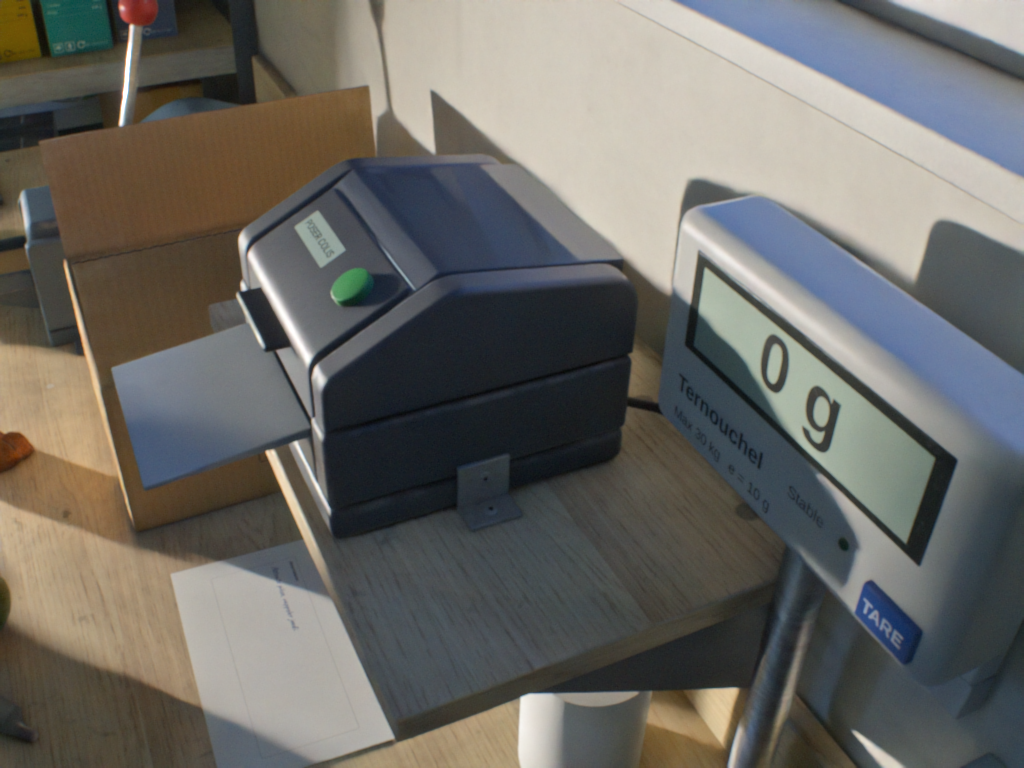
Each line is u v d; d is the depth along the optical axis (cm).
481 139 89.6
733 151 57.6
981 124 44.9
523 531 55.4
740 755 56.2
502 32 80.8
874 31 55.5
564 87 73.8
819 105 50.1
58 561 82.8
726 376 45.6
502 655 48.7
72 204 90.7
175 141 92.4
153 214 94.4
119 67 154.2
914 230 46.5
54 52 154.7
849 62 51.0
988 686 47.3
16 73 149.4
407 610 50.8
